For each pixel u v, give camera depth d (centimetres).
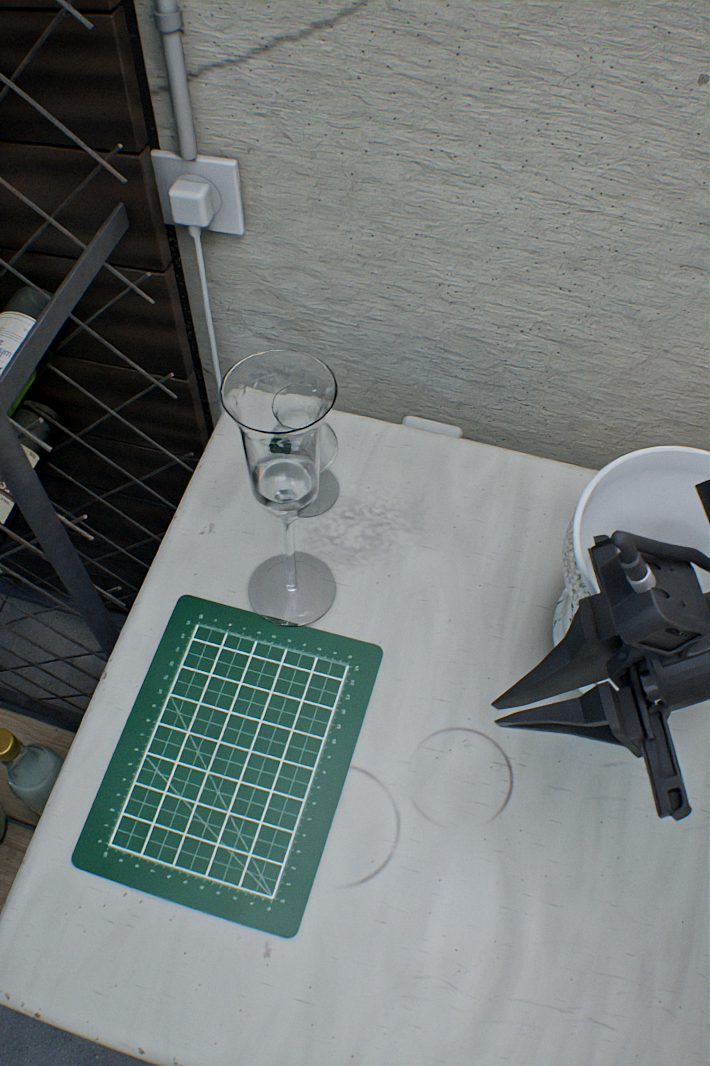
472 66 59.6
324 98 65.6
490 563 73.8
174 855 61.0
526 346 82.7
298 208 76.3
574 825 62.1
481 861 60.9
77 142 65.2
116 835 61.8
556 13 54.2
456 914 58.9
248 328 92.3
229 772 64.3
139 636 70.6
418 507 76.9
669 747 44.2
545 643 69.9
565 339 80.3
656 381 81.0
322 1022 55.2
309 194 74.6
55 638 165.1
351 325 87.6
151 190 73.4
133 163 70.3
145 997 56.0
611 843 61.3
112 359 95.2
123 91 64.0
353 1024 55.1
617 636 46.6
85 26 59.4
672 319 74.0
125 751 65.2
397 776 64.4
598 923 58.2
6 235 82.2
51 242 81.4
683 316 73.3
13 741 82.3
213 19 61.7
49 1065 124.8
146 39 64.6
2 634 165.6
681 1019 54.4
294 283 84.7
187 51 64.8
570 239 70.4
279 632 70.4
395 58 60.8
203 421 103.2
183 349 91.1
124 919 58.9
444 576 73.2
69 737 108.7
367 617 71.4
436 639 70.2
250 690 67.8
